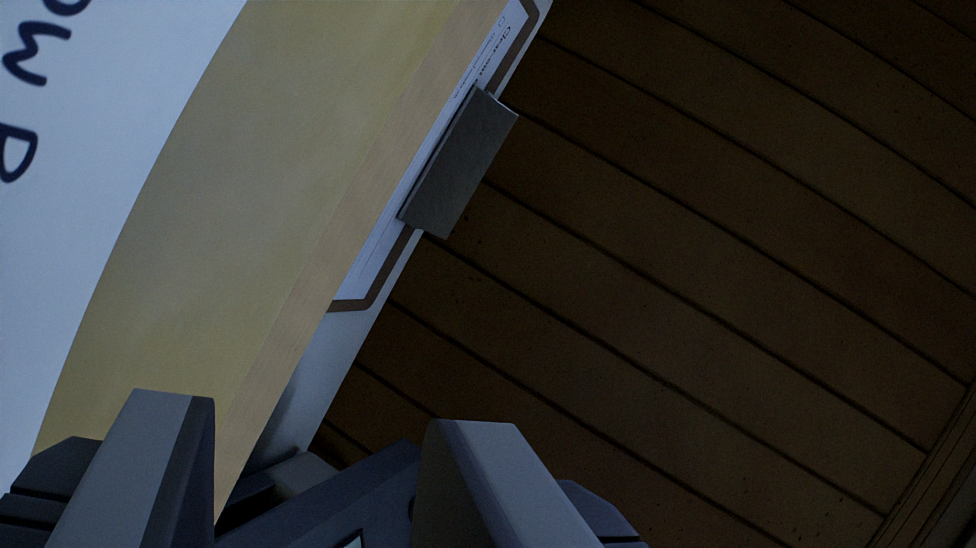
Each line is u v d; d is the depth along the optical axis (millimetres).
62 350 68
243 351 108
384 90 104
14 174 52
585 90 957
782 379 900
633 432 947
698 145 923
